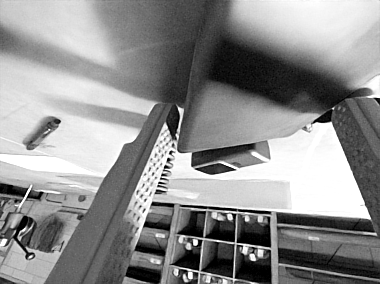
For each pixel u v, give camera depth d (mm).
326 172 213
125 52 91
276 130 98
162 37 82
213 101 62
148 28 78
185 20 73
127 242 67
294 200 392
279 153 180
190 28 76
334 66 55
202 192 424
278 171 230
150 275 2288
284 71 53
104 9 73
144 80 108
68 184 578
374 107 79
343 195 304
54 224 3118
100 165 309
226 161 156
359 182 72
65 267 56
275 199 401
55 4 74
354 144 76
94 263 56
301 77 57
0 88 133
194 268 1774
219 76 52
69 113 156
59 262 57
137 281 1963
